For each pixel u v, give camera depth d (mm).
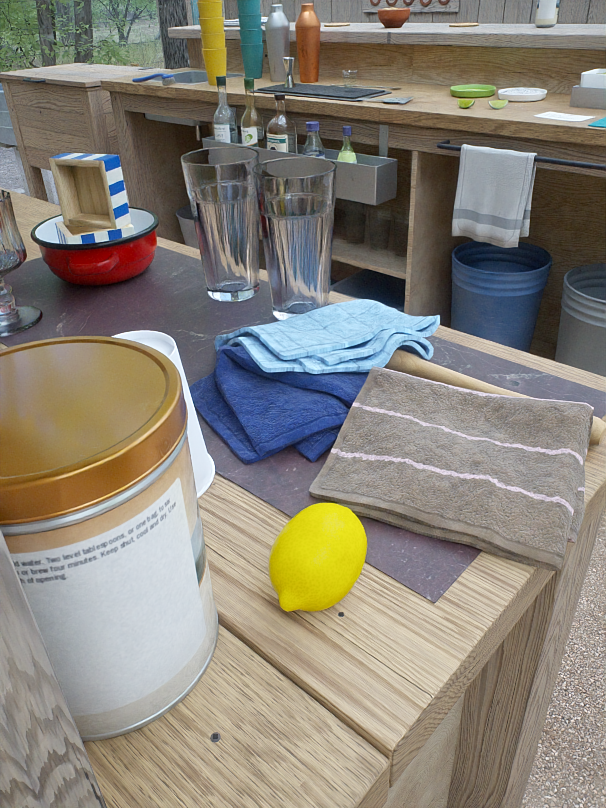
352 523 388
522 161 1632
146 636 311
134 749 328
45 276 872
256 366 574
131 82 2608
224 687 355
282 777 314
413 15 4876
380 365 591
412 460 475
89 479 253
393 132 1917
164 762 322
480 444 485
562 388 590
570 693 1327
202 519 467
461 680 372
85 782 187
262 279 838
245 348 590
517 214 1695
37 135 3279
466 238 2297
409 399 530
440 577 412
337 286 2445
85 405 289
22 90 3195
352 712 340
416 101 1951
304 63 2355
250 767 319
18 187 4936
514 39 1946
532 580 417
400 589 407
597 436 505
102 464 254
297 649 373
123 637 303
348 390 549
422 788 769
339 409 535
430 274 2197
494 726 753
